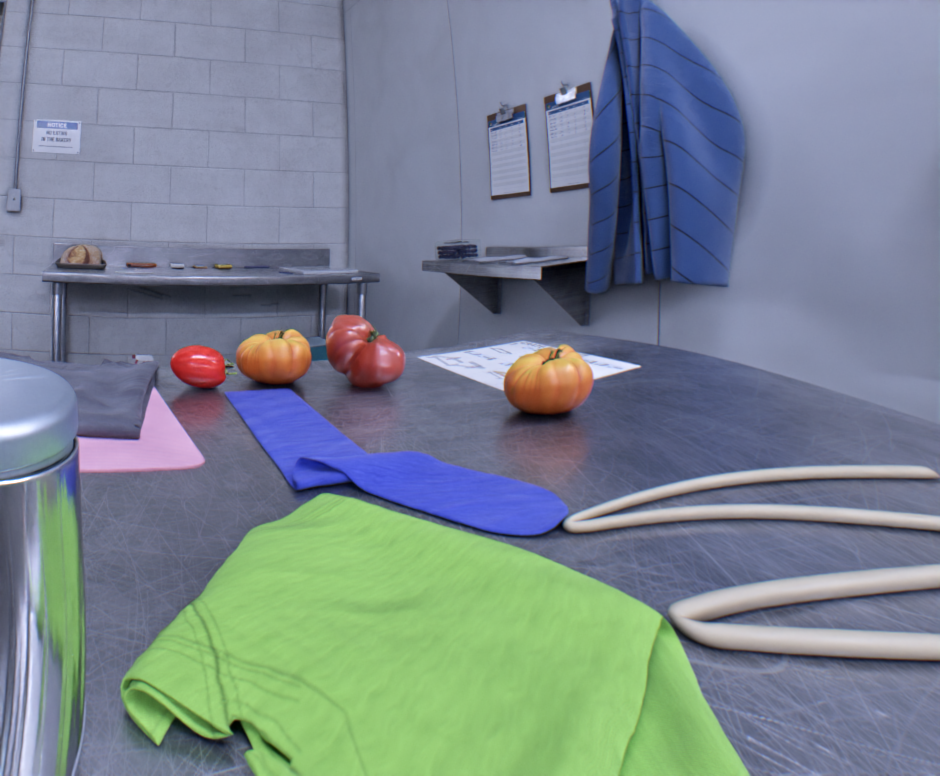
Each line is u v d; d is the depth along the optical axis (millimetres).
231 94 3195
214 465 413
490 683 158
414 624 182
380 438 459
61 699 130
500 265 1447
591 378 419
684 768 144
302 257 3058
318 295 3080
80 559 154
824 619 205
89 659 174
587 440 363
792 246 828
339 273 2550
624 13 1164
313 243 3128
